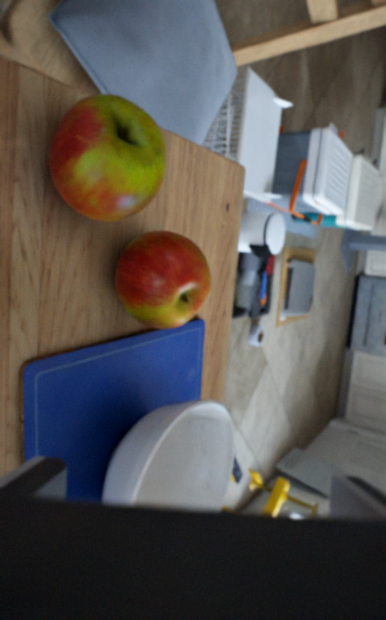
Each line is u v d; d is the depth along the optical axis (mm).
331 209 2116
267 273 2321
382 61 3863
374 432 3946
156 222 358
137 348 351
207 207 419
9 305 255
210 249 435
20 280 259
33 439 276
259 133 1569
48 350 284
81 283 299
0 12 958
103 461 336
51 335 284
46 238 270
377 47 3653
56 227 275
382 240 3586
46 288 275
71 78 617
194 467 394
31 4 550
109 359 325
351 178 2295
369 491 98
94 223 301
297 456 3349
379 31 3631
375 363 4030
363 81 3447
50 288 278
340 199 2145
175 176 370
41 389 276
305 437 3518
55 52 589
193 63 697
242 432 2428
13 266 253
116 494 284
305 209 2233
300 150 1955
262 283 2218
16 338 262
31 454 277
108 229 313
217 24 743
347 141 3310
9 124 238
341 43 2878
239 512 51
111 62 585
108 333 329
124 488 278
